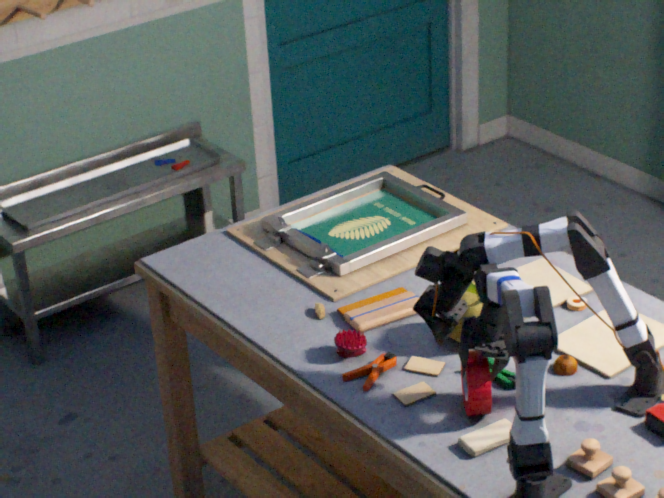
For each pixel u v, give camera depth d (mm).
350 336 3364
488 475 2965
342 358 3378
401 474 3150
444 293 3124
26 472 4497
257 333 3494
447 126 6420
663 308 3507
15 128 4992
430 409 3180
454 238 3846
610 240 5637
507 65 6399
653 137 5821
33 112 5012
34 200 5051
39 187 5121
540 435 2798
